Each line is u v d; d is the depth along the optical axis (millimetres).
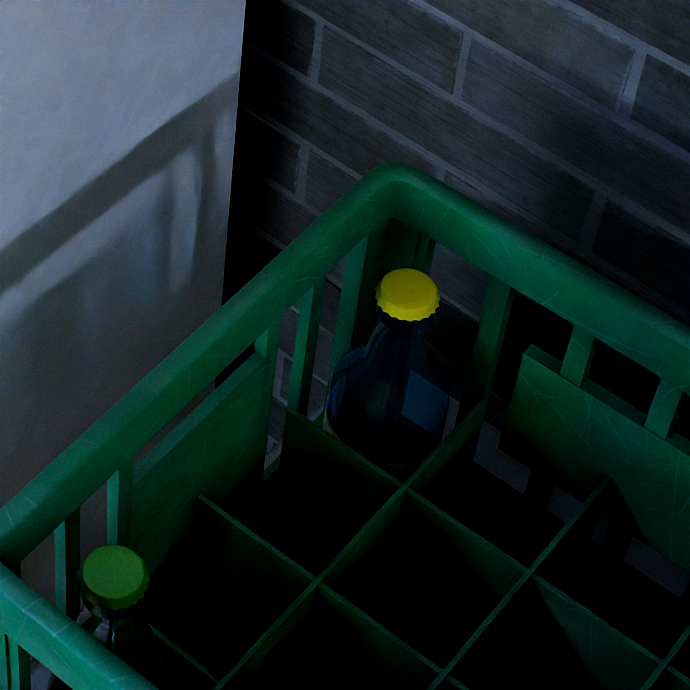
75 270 1101
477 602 1006
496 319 995
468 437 1041
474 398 1045
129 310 1181
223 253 1242
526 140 1098
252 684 954
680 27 970
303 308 995
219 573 1022
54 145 1011
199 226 1194
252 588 1005
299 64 1208
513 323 1193
